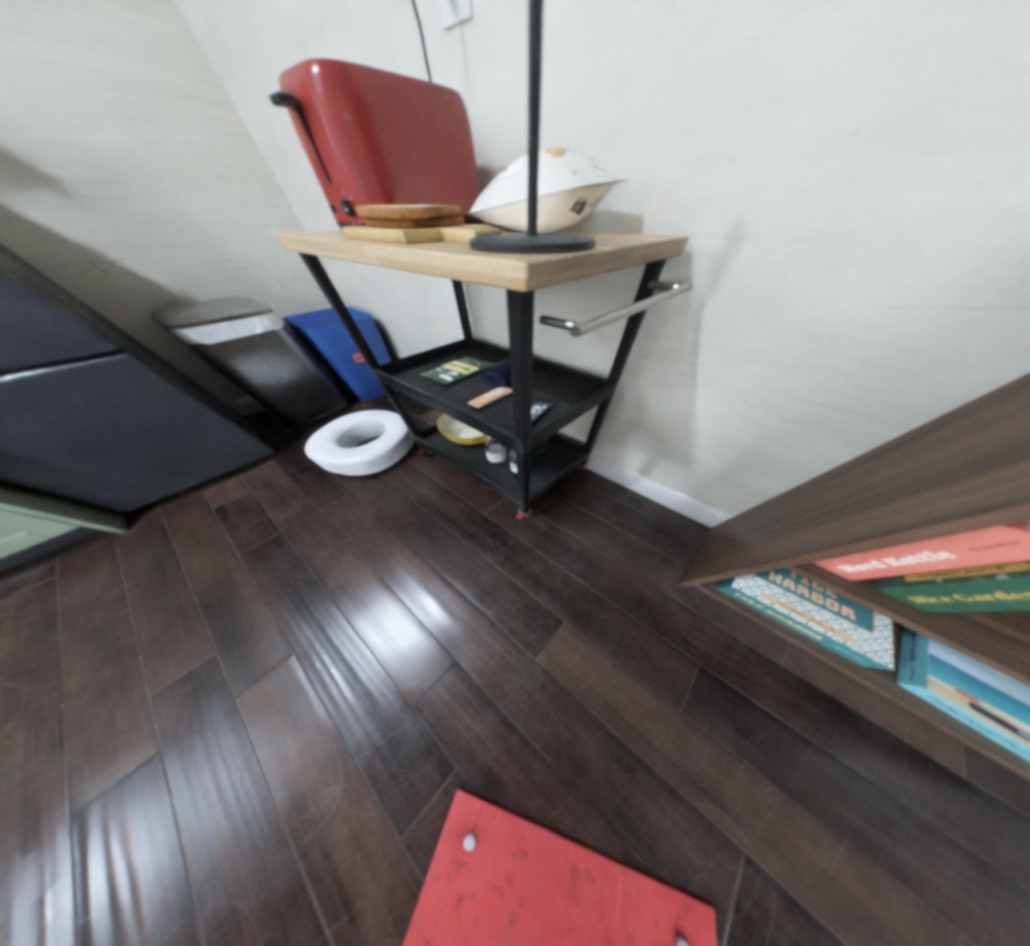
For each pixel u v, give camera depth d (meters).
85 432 0.751
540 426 0.612
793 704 0.592
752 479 0.698
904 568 0.376
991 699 0.516
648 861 0.451
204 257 1.013
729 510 0.824
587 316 0.652
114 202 0.833
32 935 0.407
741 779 0.515
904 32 0.254
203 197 0.933
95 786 0.512
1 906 0.424
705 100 0.344
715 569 0.645
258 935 0.407
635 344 0.630
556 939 0.398
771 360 0.495
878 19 0.257
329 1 0.512
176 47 0.758
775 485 0.671
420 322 1.118
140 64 0.740
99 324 0.768
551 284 0.281
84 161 0.768
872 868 0.446
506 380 0.723
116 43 0.706
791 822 0.479
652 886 0.429
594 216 0.502
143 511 0.972
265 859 0.454
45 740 0.556
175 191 0.891
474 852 0.452
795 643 0.635
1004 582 0.320
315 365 1.222
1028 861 0.450
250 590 0.772
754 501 0.744
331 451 1.021
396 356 1.519
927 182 0.297
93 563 0.831
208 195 0.938
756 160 0.353
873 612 0.615
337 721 0.575
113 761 0.535
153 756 0.539
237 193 0.976
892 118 0.285
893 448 0.438
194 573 0.808
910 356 0.393
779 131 0.329
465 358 0.853
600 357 0.713
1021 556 0.290
